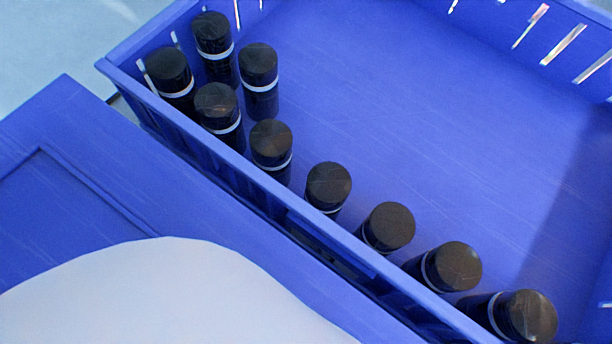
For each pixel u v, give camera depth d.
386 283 0.230
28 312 0.066
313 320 0.102
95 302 0.068
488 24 0.354
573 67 0.336
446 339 0.248
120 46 0.243
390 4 0.384
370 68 0.348
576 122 0.341
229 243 0.192
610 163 0.325
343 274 0.272
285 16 0.366
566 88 0.356
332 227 0.204
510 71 0.360
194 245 0.089
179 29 0.273
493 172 0.313
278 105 0.311
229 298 0.079
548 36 0.328
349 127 0.320
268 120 0.236
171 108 0.227
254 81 0.260
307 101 0.328
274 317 0.085
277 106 0.307
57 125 0.212
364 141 0.316
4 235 0.185
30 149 0.202
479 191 0.305
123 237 0.189
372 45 0.360
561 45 1.443
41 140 0.207
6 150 0.204
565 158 0.324
